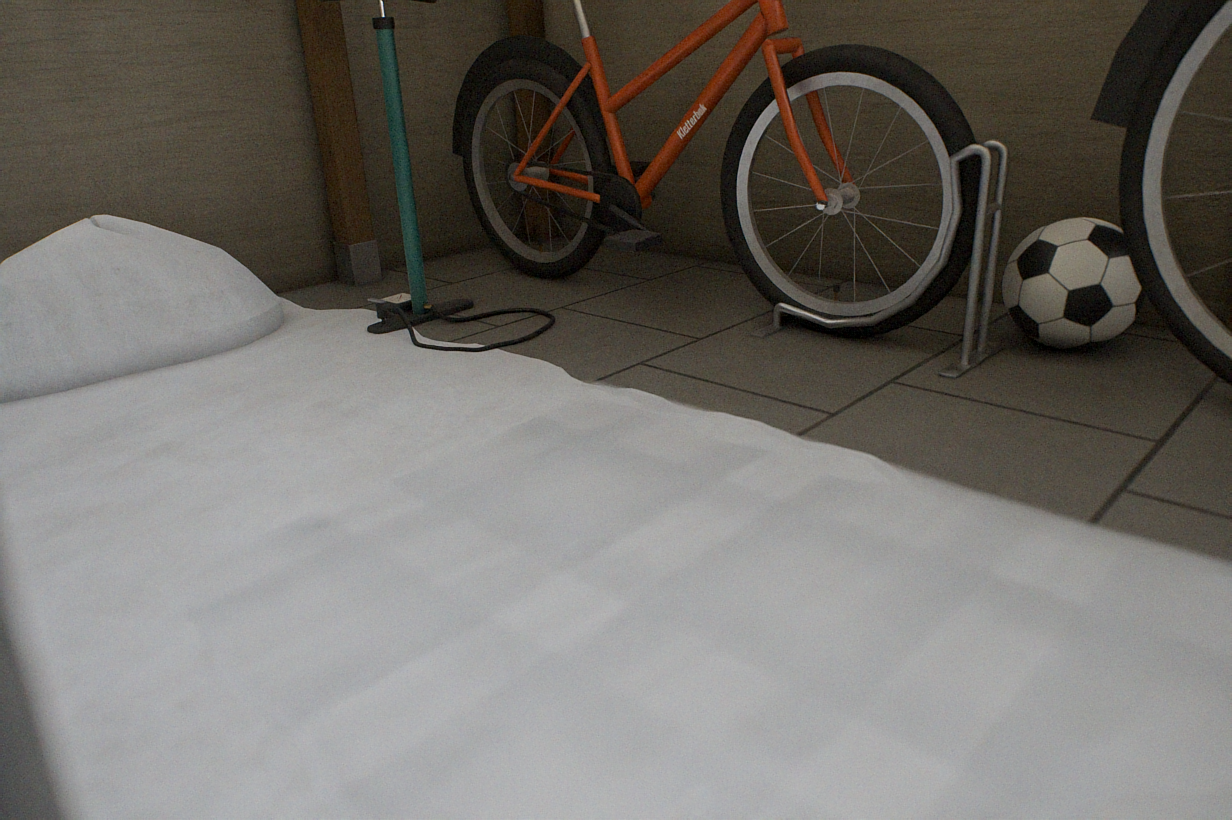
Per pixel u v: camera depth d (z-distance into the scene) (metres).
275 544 1.009
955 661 0.769
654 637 0.819
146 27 1.792
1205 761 0.653
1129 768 0.650
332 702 0.755
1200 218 1.502
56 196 1.745
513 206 2.584
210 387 1.506
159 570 0.965
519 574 0.929
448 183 2.403
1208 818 0.605
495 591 0.901
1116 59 1.194
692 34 1.627
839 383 1.406
